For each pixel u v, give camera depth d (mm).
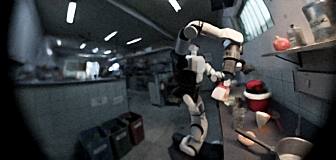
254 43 777
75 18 1584
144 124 1432
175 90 863
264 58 614
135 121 991
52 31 1638
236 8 1085
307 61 192
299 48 151
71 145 384
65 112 494
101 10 1670
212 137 934
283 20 324
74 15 1471
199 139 554
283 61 372
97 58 7509
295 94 248
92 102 829
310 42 171
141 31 3300
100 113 875
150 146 863
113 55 6932
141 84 4671
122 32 3104
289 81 307
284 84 349
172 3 1855
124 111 1247
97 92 939
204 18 2772
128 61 5197
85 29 2246
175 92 837
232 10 1230
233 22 1346
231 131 330
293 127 158
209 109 1840
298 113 198
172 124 1433
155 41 4786
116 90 1237
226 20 1773
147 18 2362
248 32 1095
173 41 4332
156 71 4345
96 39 3249
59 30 1757
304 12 119
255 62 803
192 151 567
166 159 651
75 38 2503
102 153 454
